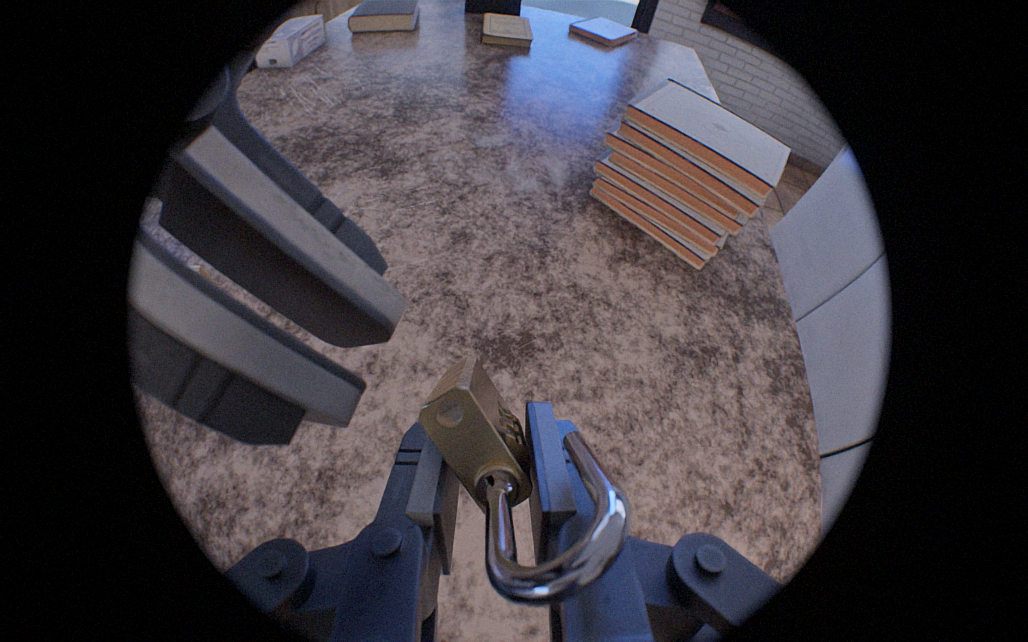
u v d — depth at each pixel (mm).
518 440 80
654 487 300
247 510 251
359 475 279
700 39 1919
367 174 467
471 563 255
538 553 65
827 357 1263
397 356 337
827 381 1235
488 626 233
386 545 50
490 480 67
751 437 333
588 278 414
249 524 246
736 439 330
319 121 526
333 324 55
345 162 476
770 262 472
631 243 453
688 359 372
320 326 57
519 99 619
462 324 363
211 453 268
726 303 420
